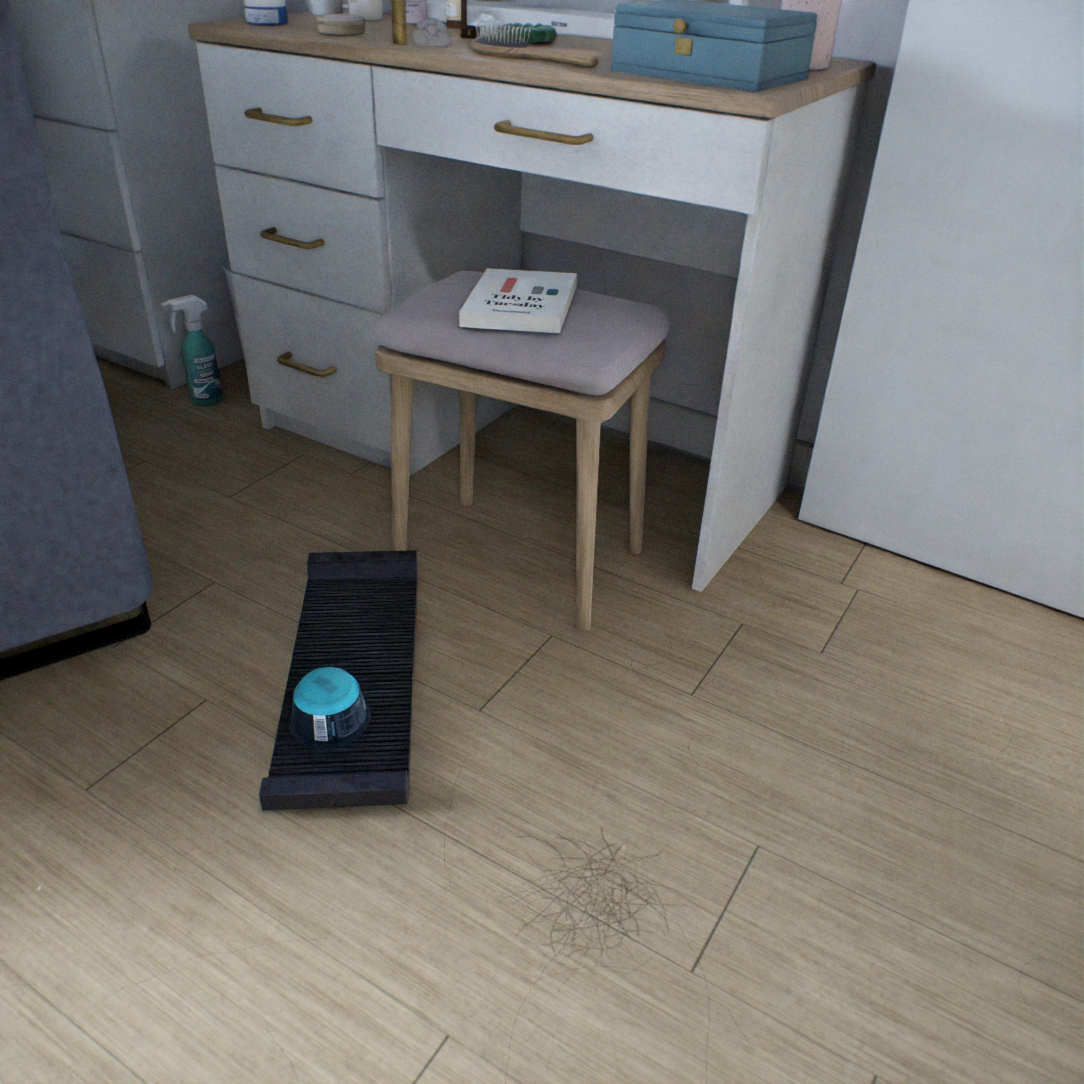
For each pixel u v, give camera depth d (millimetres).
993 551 1521
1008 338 1362
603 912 1037
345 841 1103
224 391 2071
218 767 1189
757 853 1108
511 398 1265
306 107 1465
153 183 1867
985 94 1241
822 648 1419
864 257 1425
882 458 1556
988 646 1435
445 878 1066
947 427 1472
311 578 1480
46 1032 907
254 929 1006
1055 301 1306
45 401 1095
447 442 1868
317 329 1686
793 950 1006
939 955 1006
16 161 995
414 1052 904
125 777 1170
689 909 1044
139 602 1289
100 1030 910
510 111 1283
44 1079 871
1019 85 1215
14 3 1728
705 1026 935
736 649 1411
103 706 1270
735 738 1260
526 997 954
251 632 1406
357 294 1594
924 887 1076
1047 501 1437
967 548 1544
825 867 1095
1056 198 1249
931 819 1158
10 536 1146
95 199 1869
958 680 1370
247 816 1128
